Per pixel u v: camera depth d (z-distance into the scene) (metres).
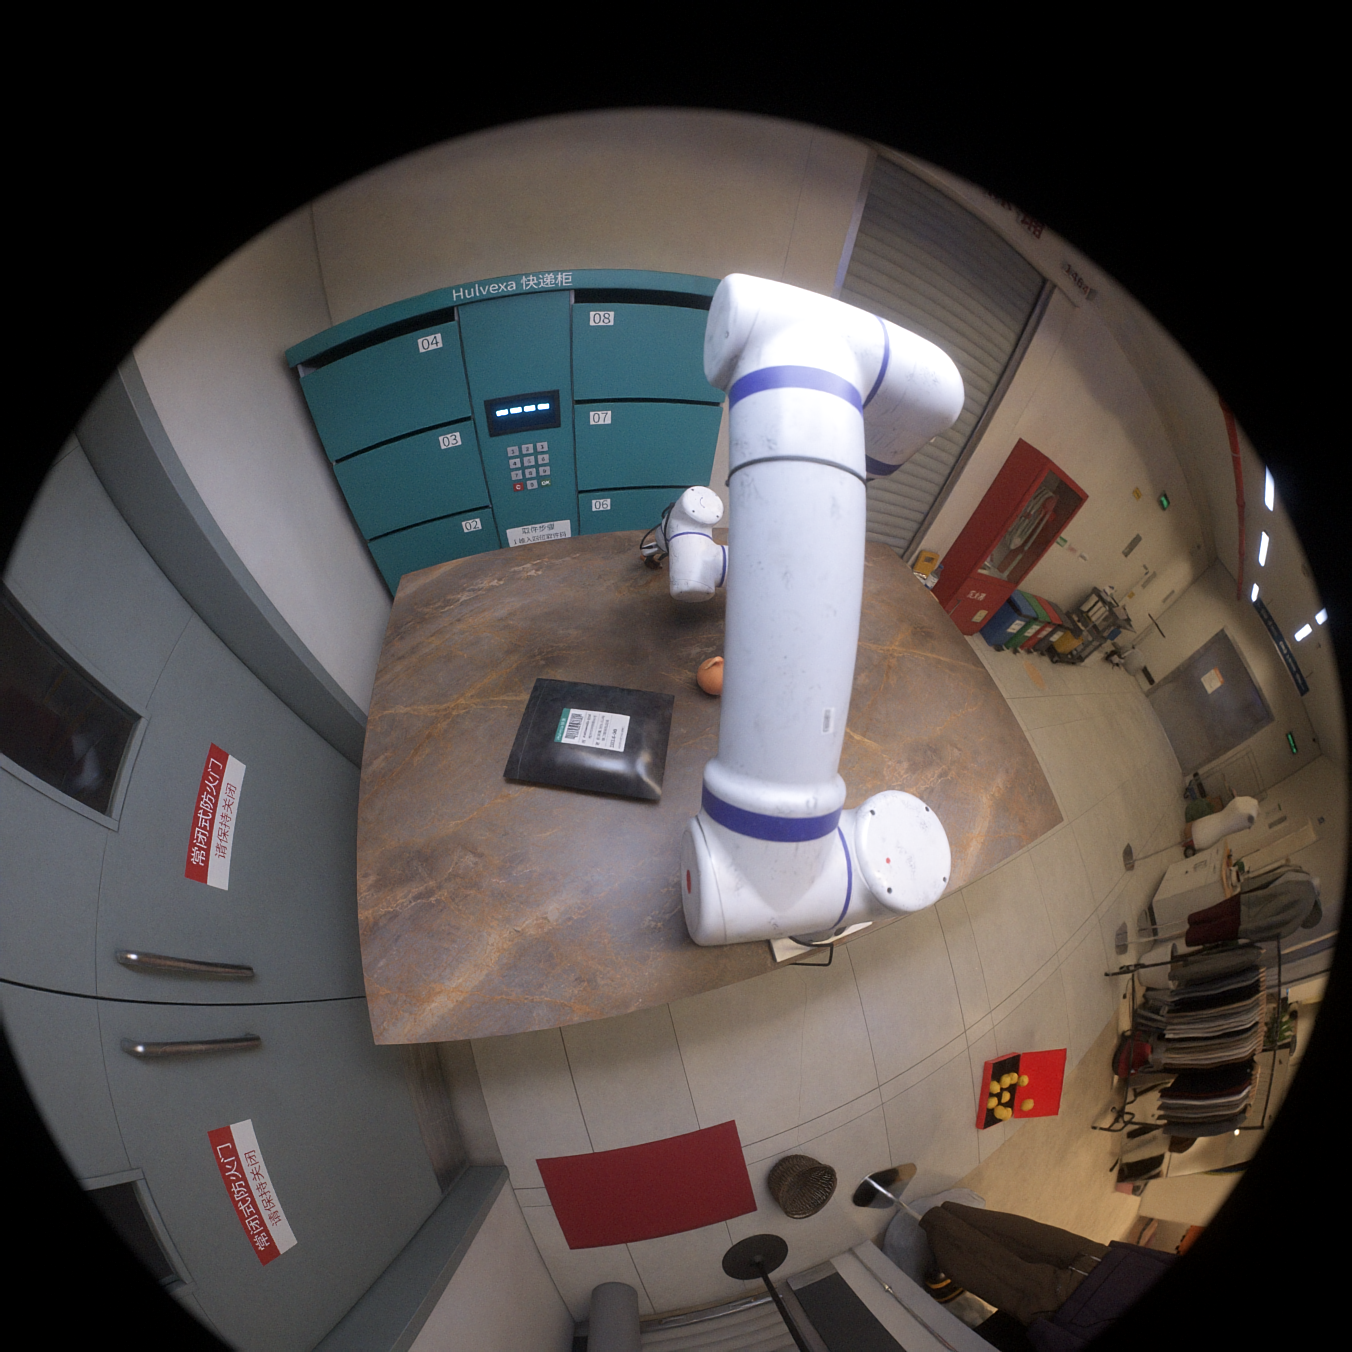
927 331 0.572
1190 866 1.356
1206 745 2.023
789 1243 0.897
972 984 1.391
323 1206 0.326
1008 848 0.738
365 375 0.399
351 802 1.040
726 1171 1.058
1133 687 3.106
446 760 0.711
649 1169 1.050
